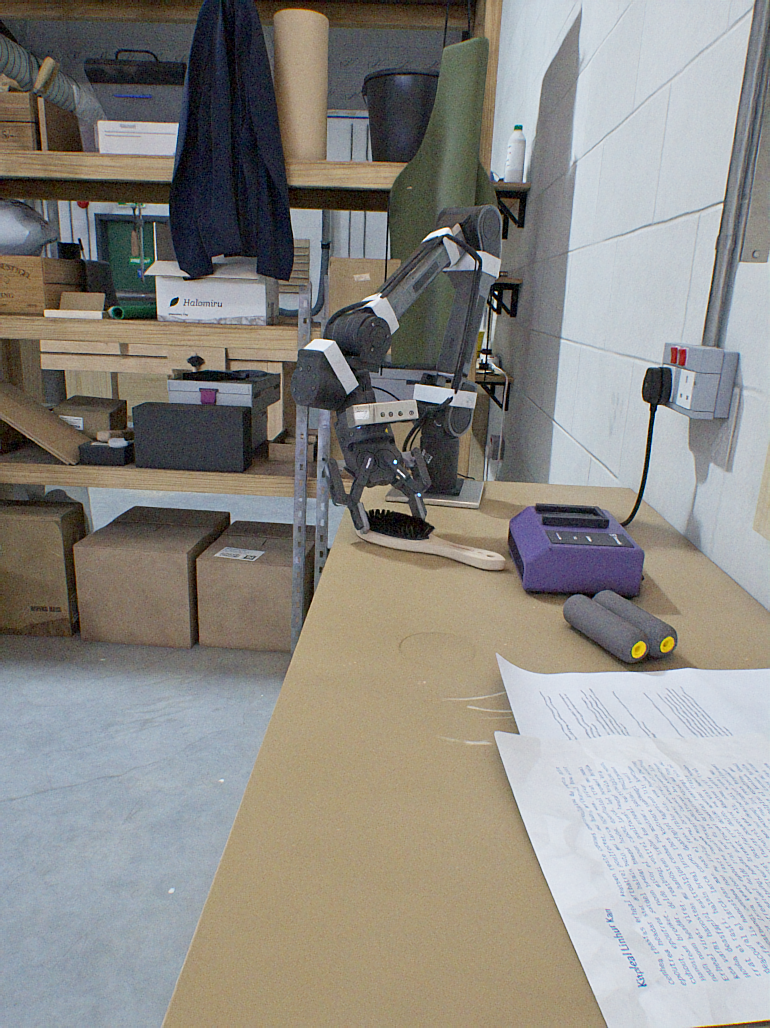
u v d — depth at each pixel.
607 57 1.624
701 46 1.059
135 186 2.641
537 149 2.589
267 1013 0.322
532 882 0.401
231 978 0.337
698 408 0.904
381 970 0.345
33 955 1.357
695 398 0.901
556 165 2.196
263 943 0.357
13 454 2.505
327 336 1.004
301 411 2.260
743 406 0.869
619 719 0.560
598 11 1.734
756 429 0.833
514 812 0.456
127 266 9.481
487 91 2.012
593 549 0.778
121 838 1.657
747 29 0.907
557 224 2.132
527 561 0.787
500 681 0.613
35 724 2.073
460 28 2.468
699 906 0.385
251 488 2.370
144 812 1.743
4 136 2.235
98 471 2.378
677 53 1.162
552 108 2.316
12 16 2.515
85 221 9.180
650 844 0.429
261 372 2.768
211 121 1.993
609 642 0.655
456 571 0.859
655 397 0.987
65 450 2.409
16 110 2.212
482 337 3.787
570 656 0.662
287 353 4.557
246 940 0.358
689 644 0.695
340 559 0.883
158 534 2.614
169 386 2.466
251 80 1.932
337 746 0.516
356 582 0.814
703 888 0.396
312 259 9.187
